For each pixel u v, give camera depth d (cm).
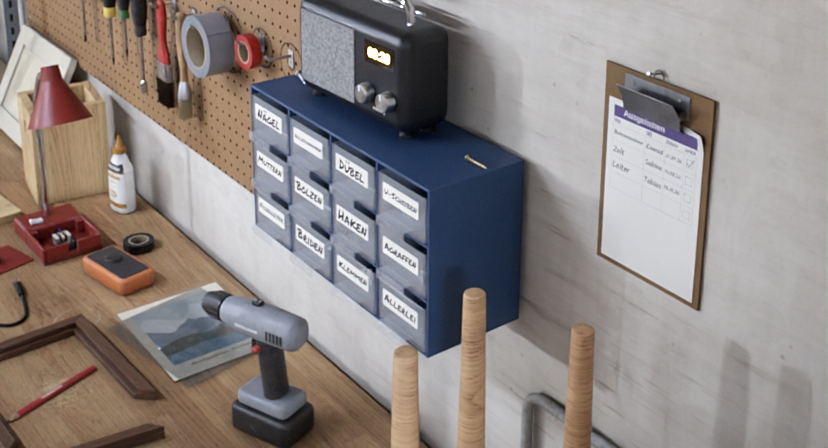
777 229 121.5
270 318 175.9
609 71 136.8
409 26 154.2
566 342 152.4
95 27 264.5
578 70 141.8
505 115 154.7
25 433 180.6
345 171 156.3
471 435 135.3
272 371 178.5
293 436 178.6
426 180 144.3
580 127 143.2
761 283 124.4
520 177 151.3
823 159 115.5
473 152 152.9
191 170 240.8
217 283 225.3
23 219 240.9
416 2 166.6
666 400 139.2
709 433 134.4
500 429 167.7
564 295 151.1
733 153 124.5
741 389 129.3
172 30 230.6
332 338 203.9
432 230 143.3
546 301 154.3
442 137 157.5
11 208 249.4
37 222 239.0
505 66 152.9
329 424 184.8
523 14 148.3
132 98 253.7
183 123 233.9
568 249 148.9
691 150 128.5
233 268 232.3
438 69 155.2
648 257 136.8
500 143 156.5
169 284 224.5
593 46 139.0
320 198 163.0
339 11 161.4
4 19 328.1
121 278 219.5
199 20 204.7
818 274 118.3
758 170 122.2
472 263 149.3
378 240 153.1
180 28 219.0
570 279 149.6
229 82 214.0
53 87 223.5
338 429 183.6
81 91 266.6
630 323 141.9
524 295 157.9
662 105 128.1
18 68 297.3
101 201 257.6
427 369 180.7
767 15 118.0
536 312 156.4
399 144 154.8
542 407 155.8
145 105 248.4
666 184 132.5
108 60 261.5
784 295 122.2
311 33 165.9
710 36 124.4
